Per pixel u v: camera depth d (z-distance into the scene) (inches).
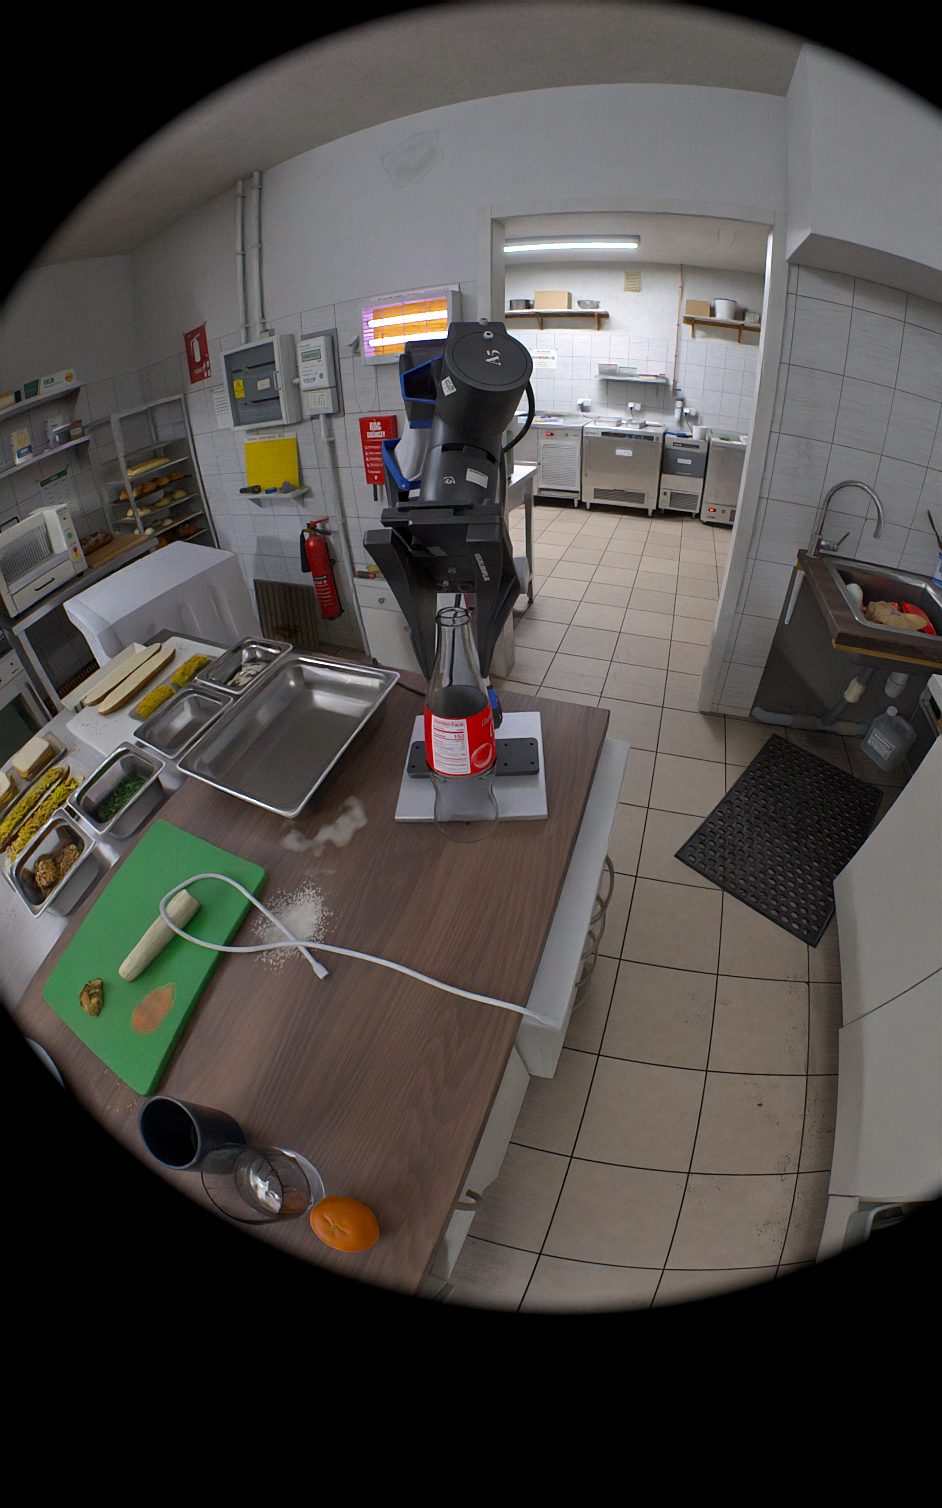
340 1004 15.62
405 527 12.59
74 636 72.09
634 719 84.75
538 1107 34.36
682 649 103.98
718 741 80.16
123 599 49.84
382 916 19.50
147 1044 10.99
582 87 33.93
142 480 83.19
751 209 40.60
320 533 82.09
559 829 24.35
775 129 32.53
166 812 22.41
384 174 45.44
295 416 70.52
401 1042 14.66
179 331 65.25
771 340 50.27
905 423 50.80
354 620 96.63
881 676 73.19
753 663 78.76
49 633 65.23
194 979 14.46
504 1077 19.84
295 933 18.03
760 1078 35.60
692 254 125.04
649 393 175.29
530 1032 19.56
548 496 184.97
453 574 14.14
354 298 58.50
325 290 58.15
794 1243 17.67
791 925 50.90
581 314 161.84
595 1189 26.63
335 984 16.35
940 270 28.60
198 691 31.00
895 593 61.29
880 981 32.95
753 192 39.39
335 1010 15.35
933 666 44.61
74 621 49.75
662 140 37.58
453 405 10.73
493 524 10.76
